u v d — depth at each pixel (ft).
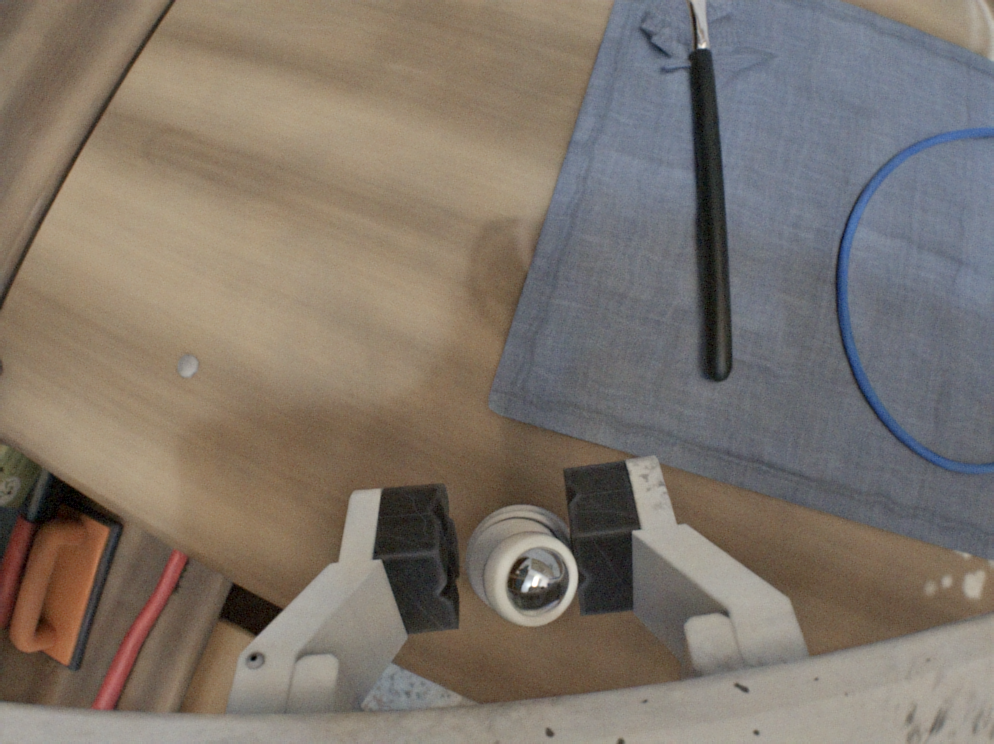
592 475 0.374
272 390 0.769
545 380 0.743
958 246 0.733
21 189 0.853
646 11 0.799
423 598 0.362
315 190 0.811
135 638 1.766
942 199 0.746
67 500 1.948
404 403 0.754
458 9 0.845
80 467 0.770
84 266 0.820
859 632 0.669
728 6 0.794
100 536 1.902
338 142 0.821
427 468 0.739
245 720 0.248
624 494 0.360
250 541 0.739
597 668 0.687
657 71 0.802
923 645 0.229
